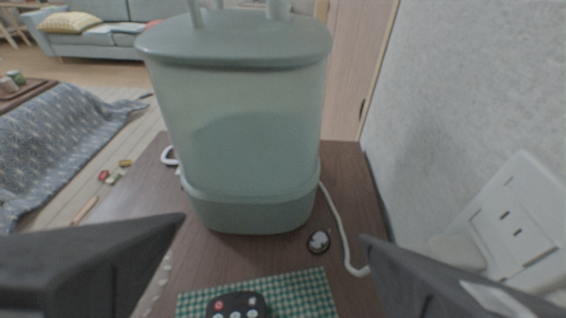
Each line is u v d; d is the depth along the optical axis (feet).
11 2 9.880
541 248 0.429
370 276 0.941
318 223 1.121
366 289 0.904
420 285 0.198
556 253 0.410
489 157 0.589
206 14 0.739
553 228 0.420
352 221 1.134
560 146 0.433
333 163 1.447
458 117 0.709
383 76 1.356
